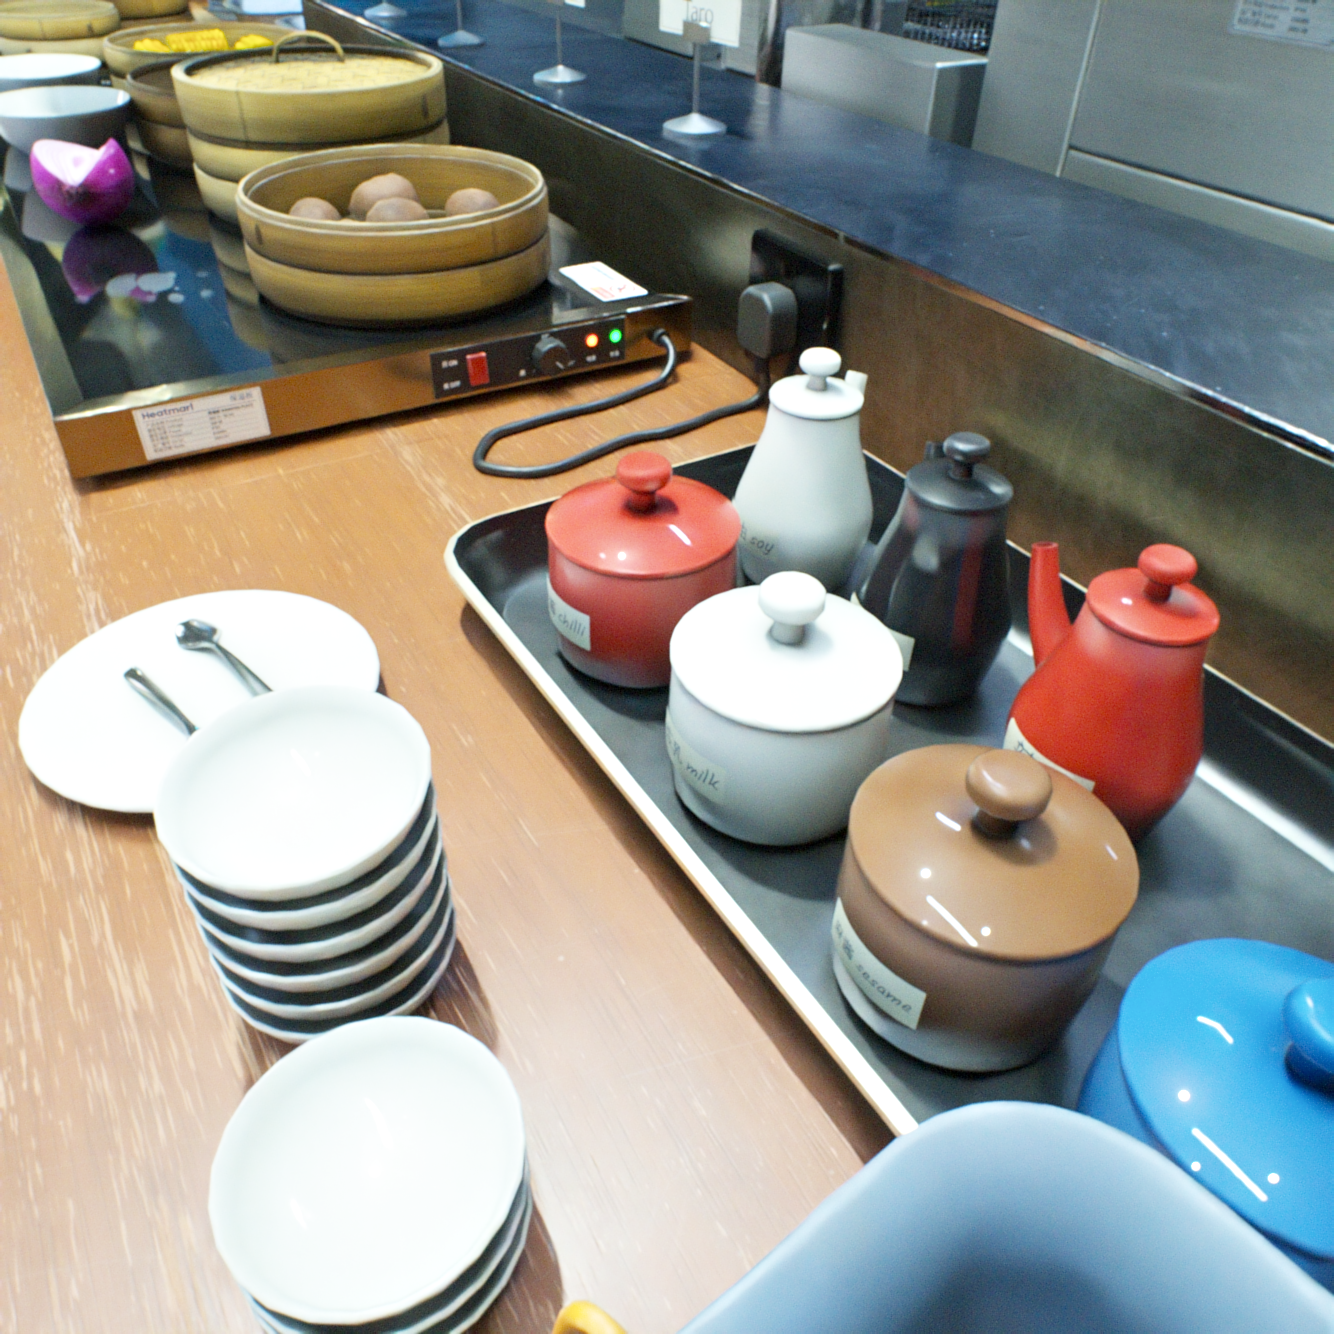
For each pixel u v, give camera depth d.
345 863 0.293
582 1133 0.313
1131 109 0.711
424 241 0.650
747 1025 0.343
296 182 0.766
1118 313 0.519
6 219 0.846
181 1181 0.300
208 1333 0.270
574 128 0.851
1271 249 0.605
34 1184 0.299
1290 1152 0.236
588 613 0.442
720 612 0.395
